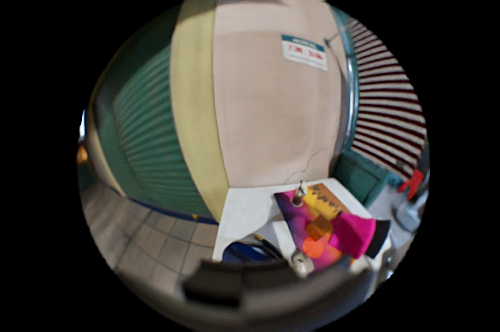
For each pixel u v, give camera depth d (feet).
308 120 1.417
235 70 1.000
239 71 1.014
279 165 1.852
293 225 0.982
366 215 0.695
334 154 1.762
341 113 1.286
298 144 1.643
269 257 0.665
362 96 0.529
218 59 0.863
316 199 1.305
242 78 1.079
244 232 0.968
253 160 1.780
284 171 1.928
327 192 1.392
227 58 0.871
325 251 0.565
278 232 0.936
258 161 1.794
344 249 0.465
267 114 1.384
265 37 0.656
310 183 1.720
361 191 1.139
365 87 0.417
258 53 0.846
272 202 1.401
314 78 1.017
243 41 0.703
